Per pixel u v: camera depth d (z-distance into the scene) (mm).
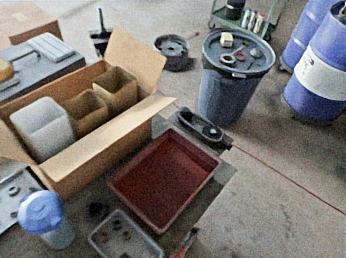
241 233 1853
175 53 2943
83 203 1073
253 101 2756
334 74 2087
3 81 1062
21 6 1727
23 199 789
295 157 2331
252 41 2223
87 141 877
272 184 2132
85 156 789
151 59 1063
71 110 1041
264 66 1978
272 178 2169
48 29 1660
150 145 1163
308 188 2138
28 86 1094
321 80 2181
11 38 1518
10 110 1009
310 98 2337
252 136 2443
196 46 3326
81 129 970
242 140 2401
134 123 889
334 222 1969
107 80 1105
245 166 2220
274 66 3199
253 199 2030
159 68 1048
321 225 1944
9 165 1141
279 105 2753
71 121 971
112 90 1174
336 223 1966
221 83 1973
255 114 2634
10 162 1147
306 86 2308
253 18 3188
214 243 1792
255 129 2503
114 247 972
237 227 1878
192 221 1066
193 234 1175
